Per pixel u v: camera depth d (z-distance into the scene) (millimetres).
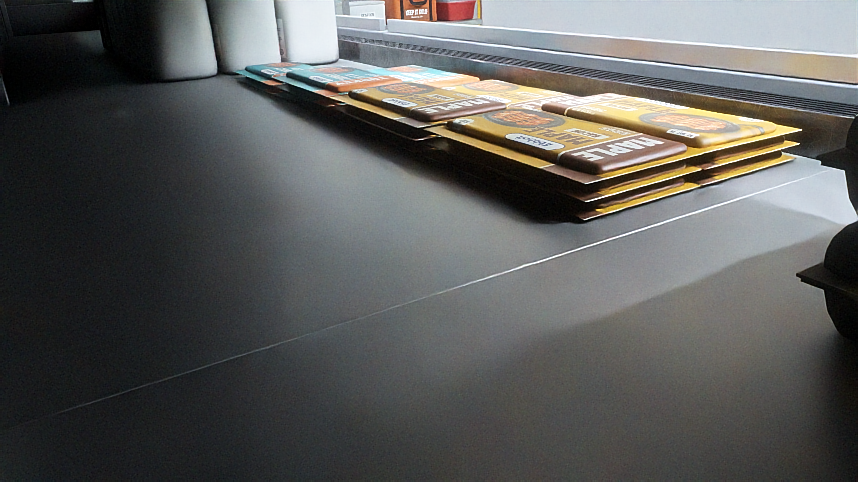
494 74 1177
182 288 484
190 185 728
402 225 583
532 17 3129
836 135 686
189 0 1446
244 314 442
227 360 389
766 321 403
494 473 292
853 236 360
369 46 1586
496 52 1271
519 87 1040
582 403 336
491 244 534
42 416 347
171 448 318
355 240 556
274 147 873
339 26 1903
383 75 1118
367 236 563
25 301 476
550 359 375
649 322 408
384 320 426
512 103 921
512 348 387
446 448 309
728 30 2270
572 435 314
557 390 347
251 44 1537
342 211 625
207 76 1515
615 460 297
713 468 289
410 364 377
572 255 507
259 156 832
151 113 1143
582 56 1074
